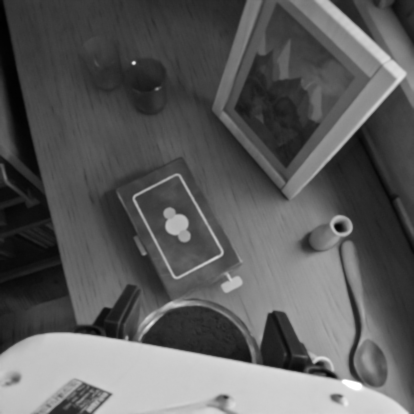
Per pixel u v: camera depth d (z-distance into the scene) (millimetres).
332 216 546
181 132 595
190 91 612
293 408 76
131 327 148
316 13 353
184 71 621
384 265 524
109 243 561
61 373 78
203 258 478
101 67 635
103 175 588
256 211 556
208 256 478
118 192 509
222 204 562
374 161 565
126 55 637
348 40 341
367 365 490
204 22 642
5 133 646
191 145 589
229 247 479
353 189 553
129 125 605
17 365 79
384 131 490
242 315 522
